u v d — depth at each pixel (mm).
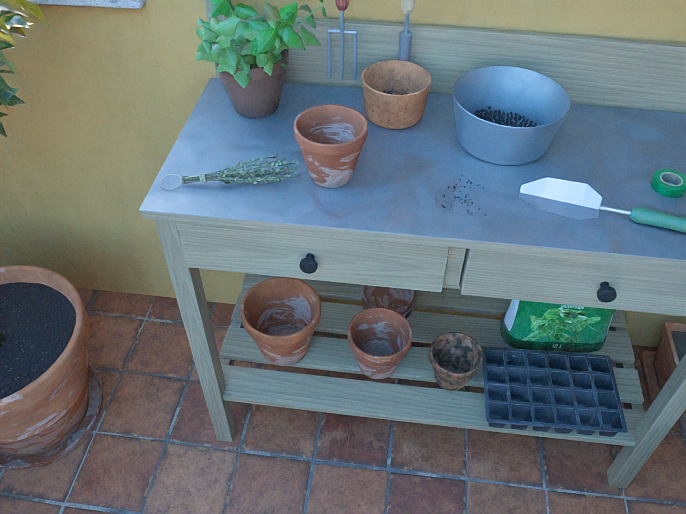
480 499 1609
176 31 1399
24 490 1617
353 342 1521
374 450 1706
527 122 1269
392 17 1313
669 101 1326
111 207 1822
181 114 1558
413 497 1613
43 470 1657
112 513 1579
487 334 1711
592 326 1584
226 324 2008
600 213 1095
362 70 1372
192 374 1875
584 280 1091
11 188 1820
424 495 1617
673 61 1263
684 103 1324
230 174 1136
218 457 1689
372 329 1631
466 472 1662
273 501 1605
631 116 1312
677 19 1235
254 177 1127
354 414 1550
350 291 1819
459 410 1546
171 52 1438
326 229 1074
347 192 1133
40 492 1614
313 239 1107
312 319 1610
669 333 1766
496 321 1743
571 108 1332
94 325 2003
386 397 1572
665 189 1120
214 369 1473
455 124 1286
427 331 1718
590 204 1102
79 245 1961
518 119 1281
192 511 1584
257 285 1604
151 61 1461
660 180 1131
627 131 1273
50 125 1635
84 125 1621
